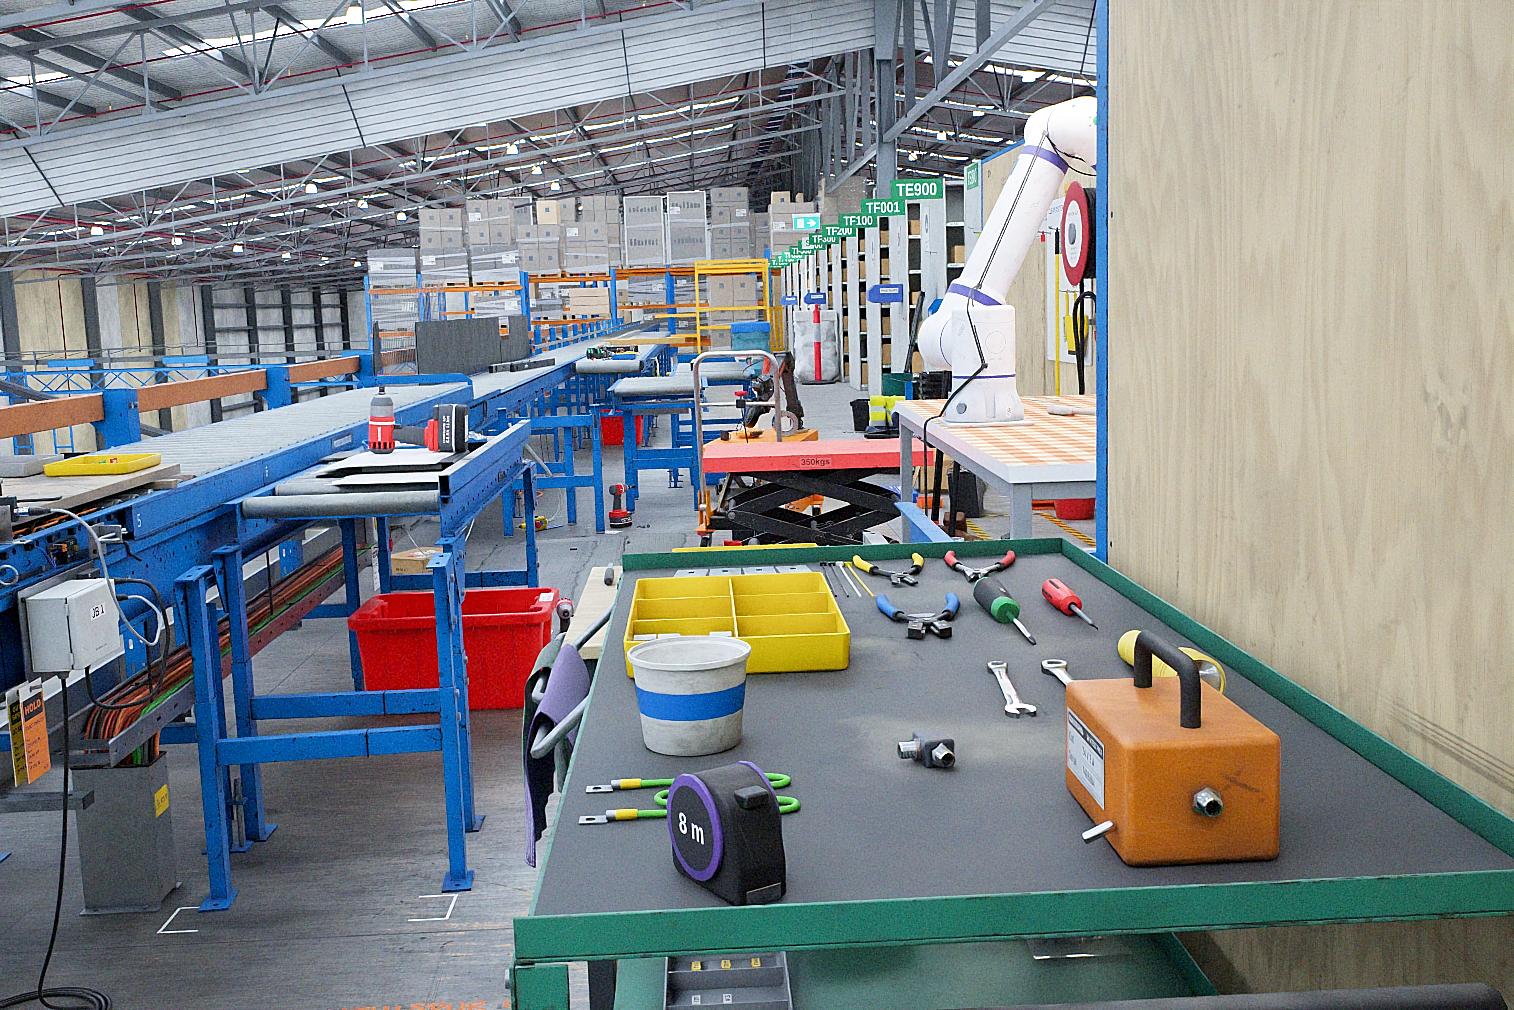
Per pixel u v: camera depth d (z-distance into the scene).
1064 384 8.609
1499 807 0.932
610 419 12.830
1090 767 0.889
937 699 1.186
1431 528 1.006
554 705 1.420
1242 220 1.330
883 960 1.484
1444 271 0.975
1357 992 0.695
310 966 2.694
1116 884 0.803
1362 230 1.093
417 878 3.098
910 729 1.105
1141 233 1.631
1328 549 1.173
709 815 0.790
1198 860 0.824
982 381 3.588
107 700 3.105
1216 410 1.415
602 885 0.824
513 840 3.303
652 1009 1.396
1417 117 1.004
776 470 5.415
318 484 3.548
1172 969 1.445
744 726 1.127
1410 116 1.014
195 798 3.666
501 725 4.227
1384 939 1.100
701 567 1.820
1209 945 1.493
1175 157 1.507
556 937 0.740
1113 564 1.791
